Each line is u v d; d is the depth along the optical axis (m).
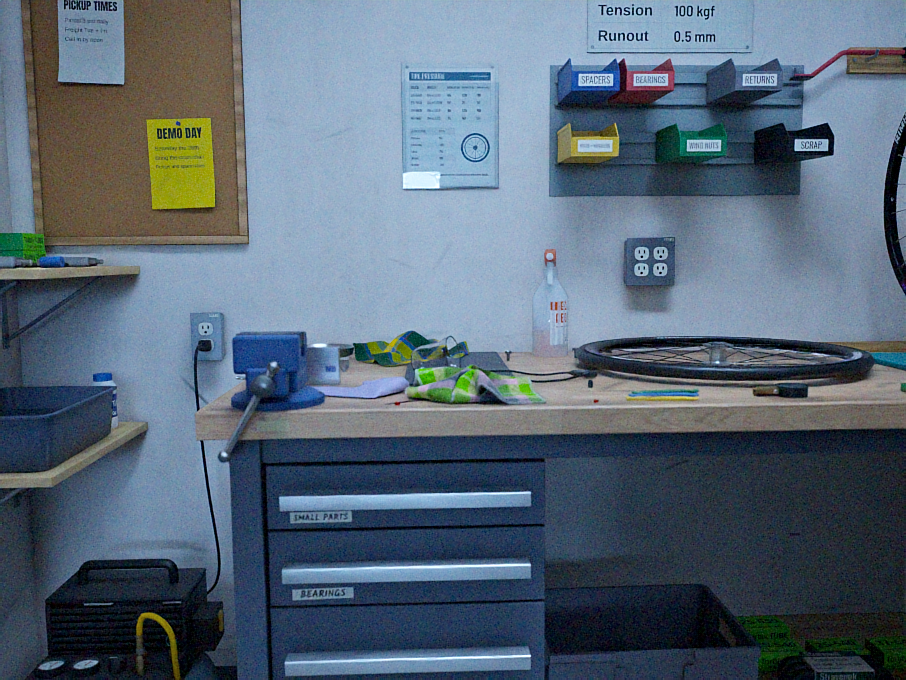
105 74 1.928
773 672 1.799
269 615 1.377
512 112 1.988
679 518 2.114
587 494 2.098
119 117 1.943
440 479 1.348
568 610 1.841
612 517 2.107
